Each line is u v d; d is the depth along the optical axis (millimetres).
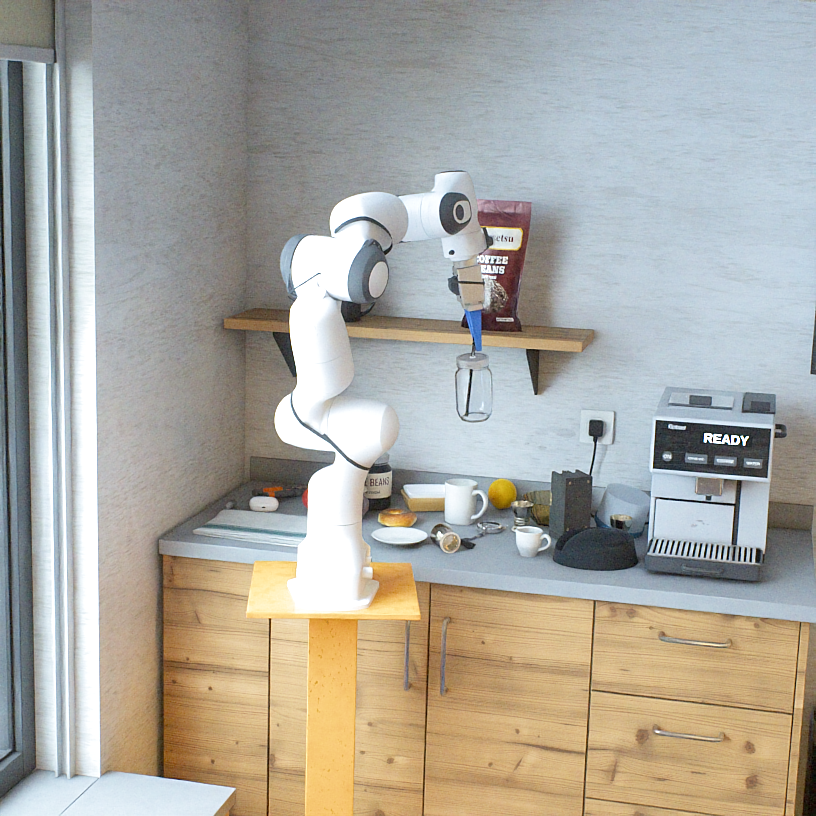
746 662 3136
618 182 3614
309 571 2925
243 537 3406
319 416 2922
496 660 3269
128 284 3172
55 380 3059
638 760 3232
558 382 3737
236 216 3781
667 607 3131
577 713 3246
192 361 3561
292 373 3863
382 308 3812
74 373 3058
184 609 3429
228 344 3792
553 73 3605
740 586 3176
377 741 3372
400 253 3775
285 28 3743
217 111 3600
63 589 3144
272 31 3752
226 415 3816
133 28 3103
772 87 3490
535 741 3281
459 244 3178
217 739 3469
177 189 3394
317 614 2875
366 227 2813
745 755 3173
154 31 3207
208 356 3661
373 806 3403
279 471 3940
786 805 3171
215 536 3420
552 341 3489
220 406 3769
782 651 3114
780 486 3651
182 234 3443
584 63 3583
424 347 3804
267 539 3385
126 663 3309
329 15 3710
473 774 3330
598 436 3704
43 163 2992
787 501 3653
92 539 3116
